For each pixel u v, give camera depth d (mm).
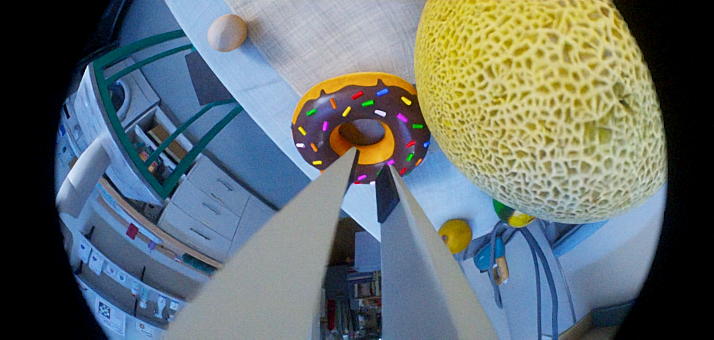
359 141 156
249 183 1488
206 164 1090
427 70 53
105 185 258
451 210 256
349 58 105
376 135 152
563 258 227
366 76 93
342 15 83
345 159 51
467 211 264
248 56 95
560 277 225
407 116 99
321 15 82
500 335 557
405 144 110
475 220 295
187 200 852
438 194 221
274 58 99
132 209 424
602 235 102
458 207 251
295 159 169
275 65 102
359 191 208
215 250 920
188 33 66
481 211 271
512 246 578
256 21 76
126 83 376
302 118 101
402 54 103
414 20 85
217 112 953
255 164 1324
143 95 571
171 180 299
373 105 93
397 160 123
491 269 346
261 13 73
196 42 74
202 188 1001
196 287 933
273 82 113
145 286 419
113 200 327
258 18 75
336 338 4234
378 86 89
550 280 141
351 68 110
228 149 1190
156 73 592
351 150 65
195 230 836
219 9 62
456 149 62
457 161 68
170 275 754
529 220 160
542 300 293
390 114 99
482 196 235
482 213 277
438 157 174
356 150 72
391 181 57
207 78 529
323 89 94
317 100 93
